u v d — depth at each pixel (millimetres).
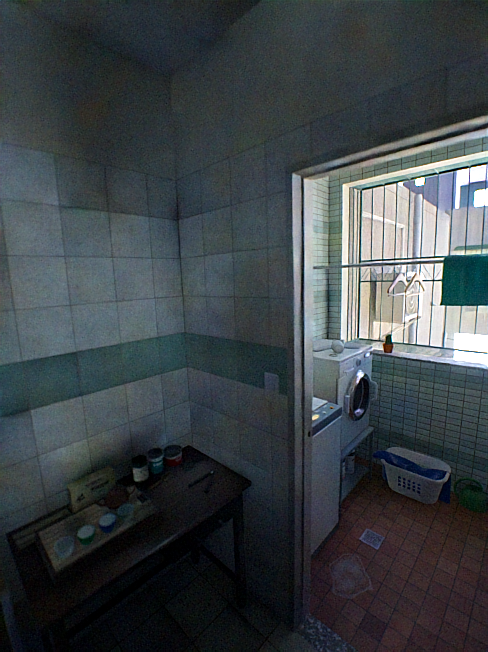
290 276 1155
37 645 1265
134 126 1390
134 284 1463
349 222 2808
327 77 956
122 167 1369
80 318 1300
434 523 2019
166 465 1568
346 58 906
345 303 2803
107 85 1286
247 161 1230
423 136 808
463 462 2234
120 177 1367
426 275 5313
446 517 2063
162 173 1515
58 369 1254
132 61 1351
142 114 1411
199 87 1359
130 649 1360
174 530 1154
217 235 1412
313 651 1332
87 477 1316
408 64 798
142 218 1462
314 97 996
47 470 1253
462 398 2187
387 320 3471
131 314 1466
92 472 1393
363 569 1722
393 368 2506
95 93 1255
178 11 1110
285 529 1371
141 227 1463
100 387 1388
